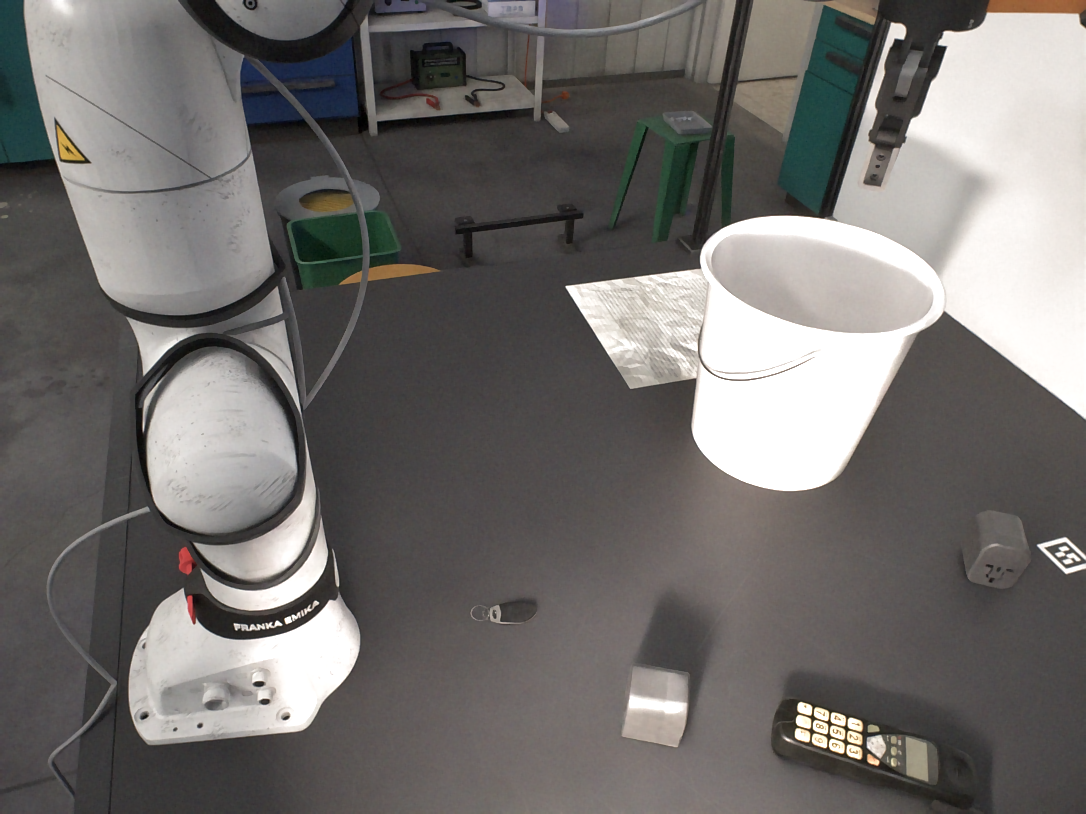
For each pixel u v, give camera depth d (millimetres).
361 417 1112
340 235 2426
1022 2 560
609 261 1470
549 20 4296
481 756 748
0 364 2430
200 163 455
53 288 2764
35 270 2850
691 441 1097
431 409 1130
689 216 3352
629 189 3535
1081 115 1090
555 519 978
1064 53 1097
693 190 3550
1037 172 1166
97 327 2595
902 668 835
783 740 741
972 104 1250
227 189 476
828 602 897
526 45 4339
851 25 2811
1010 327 1256
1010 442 1118
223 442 510
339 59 3621
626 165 3062
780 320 853
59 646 1698
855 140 1508
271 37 378
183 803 706
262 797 712
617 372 1211
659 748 760
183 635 732
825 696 807
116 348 2511
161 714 755
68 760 1513
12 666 1658
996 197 1239
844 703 802
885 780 721
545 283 1403
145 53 414
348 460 1045
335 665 787
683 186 3277
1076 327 1151
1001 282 1258
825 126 3080
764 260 1069
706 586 908
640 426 1117
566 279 1415
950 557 953
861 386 906
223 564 655
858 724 750
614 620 869
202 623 720
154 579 890
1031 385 1221
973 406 1177
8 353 2473
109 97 418
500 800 717
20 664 1662
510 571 915
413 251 3046
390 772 733
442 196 3418
